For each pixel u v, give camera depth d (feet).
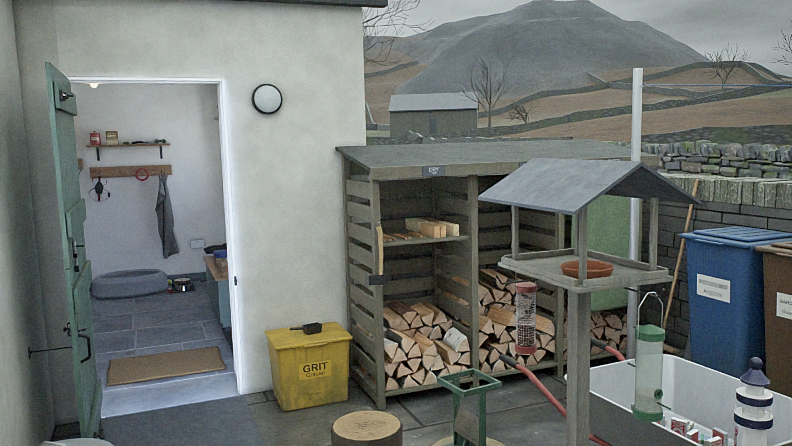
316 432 11.947
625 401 9.276
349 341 14.419
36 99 11.773
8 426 8.731
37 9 11.616
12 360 9.279
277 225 13.668
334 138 13.902
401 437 9.416
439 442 9.128
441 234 13.073
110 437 11.927
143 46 12.322
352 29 13.770
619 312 15.153
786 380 11.396
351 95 13.930
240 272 13.497
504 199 6.324
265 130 13.346
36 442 10.554
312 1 13.103
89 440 8.114
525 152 14.052
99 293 22.707
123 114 23.684
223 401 13.449
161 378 14.899
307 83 13.551
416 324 14.031
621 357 10.397
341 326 14.463
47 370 12.127
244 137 13.207
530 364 14.156
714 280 12.607
